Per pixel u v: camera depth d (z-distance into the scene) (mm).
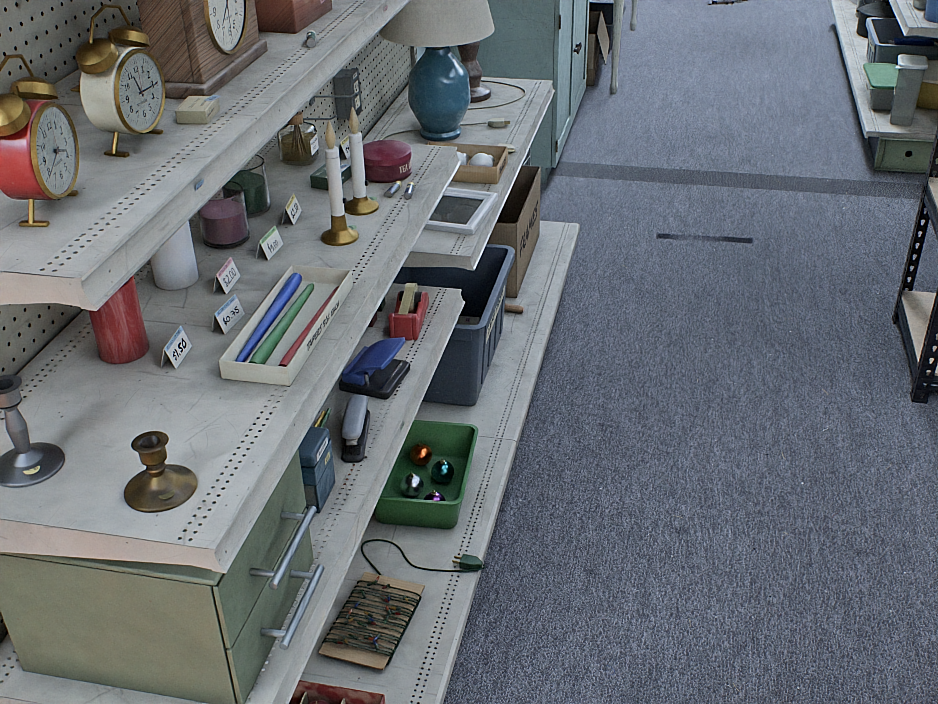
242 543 1196
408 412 1936
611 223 3843
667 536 2442
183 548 1153
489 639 2192
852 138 4482
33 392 1407
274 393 1392
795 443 2725
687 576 2332
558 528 2473
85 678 1403
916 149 4104
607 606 2263
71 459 1282
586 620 2230
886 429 2766
